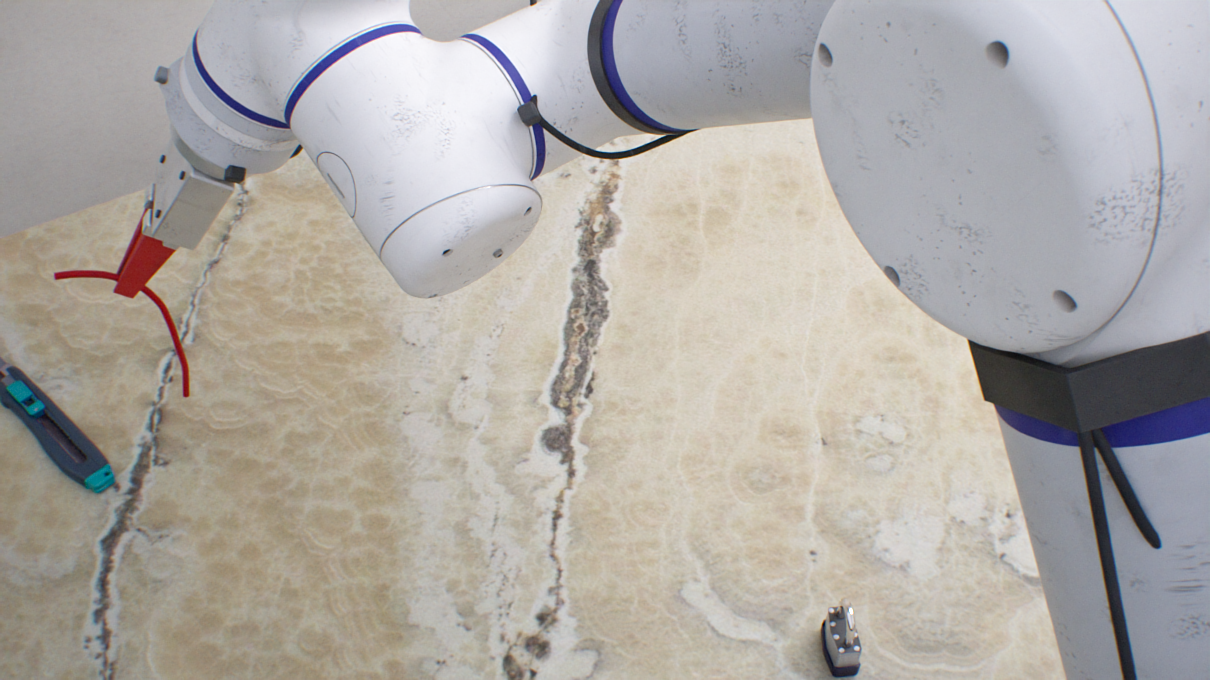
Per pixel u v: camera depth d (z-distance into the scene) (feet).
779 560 4.324
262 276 4.923
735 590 4.262
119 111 5.888
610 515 4.404
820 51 1.851
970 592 4.271
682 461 4.524
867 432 4.603
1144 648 1.944
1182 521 1.847
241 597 4.206
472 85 3.415
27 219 6.007
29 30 5.484
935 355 4.789
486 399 4.645
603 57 3.355
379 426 4.574
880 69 1.771
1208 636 1.898
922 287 1.886
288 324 4.804
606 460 4.520
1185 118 1.641
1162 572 1.884
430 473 4.476
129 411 4.582
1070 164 1.611
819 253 5.039
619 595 4.244
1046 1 1.621
